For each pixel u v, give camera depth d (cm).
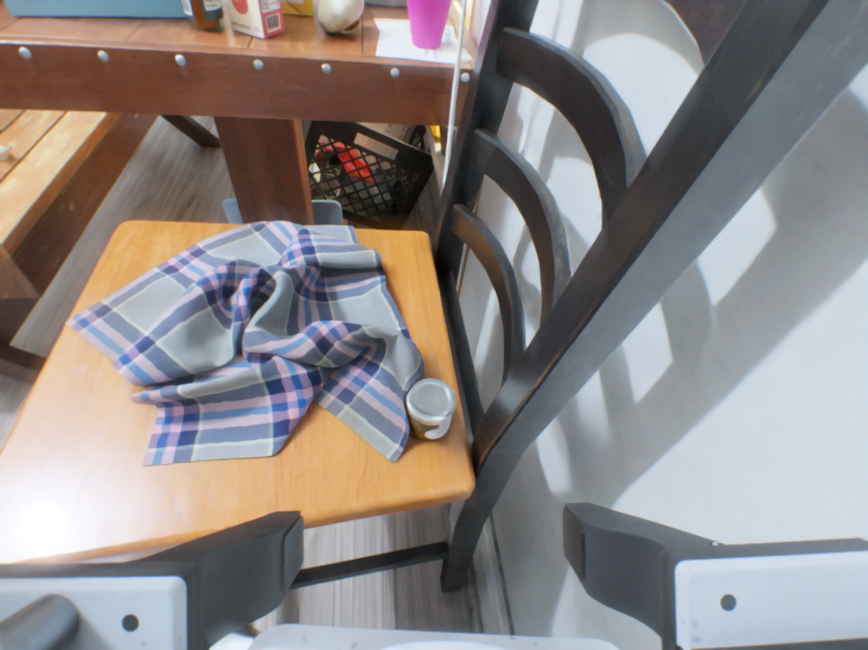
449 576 75.3
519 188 42.5
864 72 18.3
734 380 25.8
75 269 131.0
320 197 127.7
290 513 14.3
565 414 49.0
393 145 112.8
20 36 46.6
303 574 61.3
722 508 26.8
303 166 90.6
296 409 40.5
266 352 40.8
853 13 13.4
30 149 88.0
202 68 50.1
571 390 30.8
